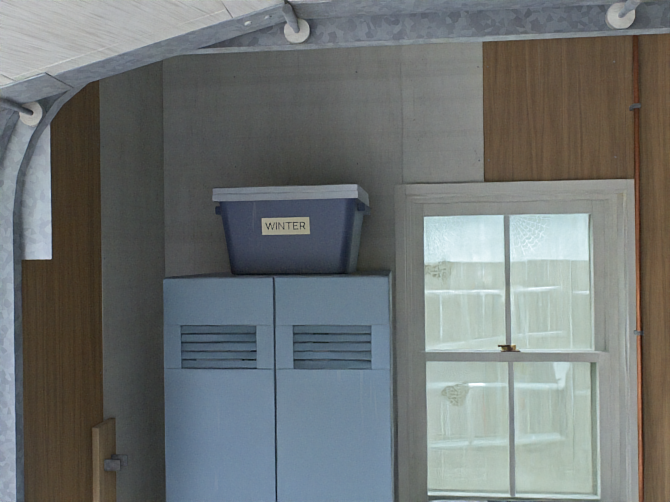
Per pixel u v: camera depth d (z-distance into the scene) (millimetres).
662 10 1054
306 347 1613
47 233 1158
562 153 2040
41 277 1417
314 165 2116
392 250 2092
